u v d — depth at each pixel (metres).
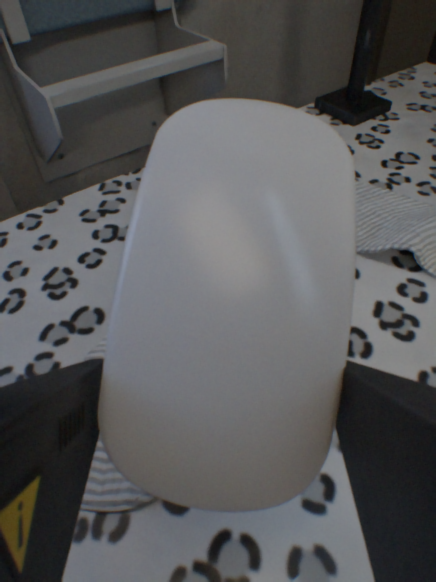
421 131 0.409
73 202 0.349
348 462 0.107
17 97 0.482
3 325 0.261
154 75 0.409
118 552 0.173
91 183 0.620
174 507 0.184
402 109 0.444
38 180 0.568
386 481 0.082
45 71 0.486
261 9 0.610
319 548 0.171
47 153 0.484
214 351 0.107
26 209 0.583
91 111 0.549
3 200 0.539
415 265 0.282
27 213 0.341
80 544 0.176
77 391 0.099
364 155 0.382
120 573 0.168
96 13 0.438
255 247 0.112
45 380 0.095
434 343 0.238
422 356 0.233
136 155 0.637
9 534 0.065
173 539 0.176
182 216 0.115
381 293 0.266
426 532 0.066
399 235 0.275
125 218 0.331
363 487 0.095
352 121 0.417
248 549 0.172
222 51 0.438
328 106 0.434
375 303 0.260
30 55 0.467
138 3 0.457
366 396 0.094
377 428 0.087
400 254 0.290
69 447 0.093
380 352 0.236
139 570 0.168
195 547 0.173
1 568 0.063
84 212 0.339
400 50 0.765
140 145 0.625
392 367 0.229
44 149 0.488
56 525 0.085
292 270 0.111
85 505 0.183
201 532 0.177
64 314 0.265
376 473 0.087
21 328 0.258
